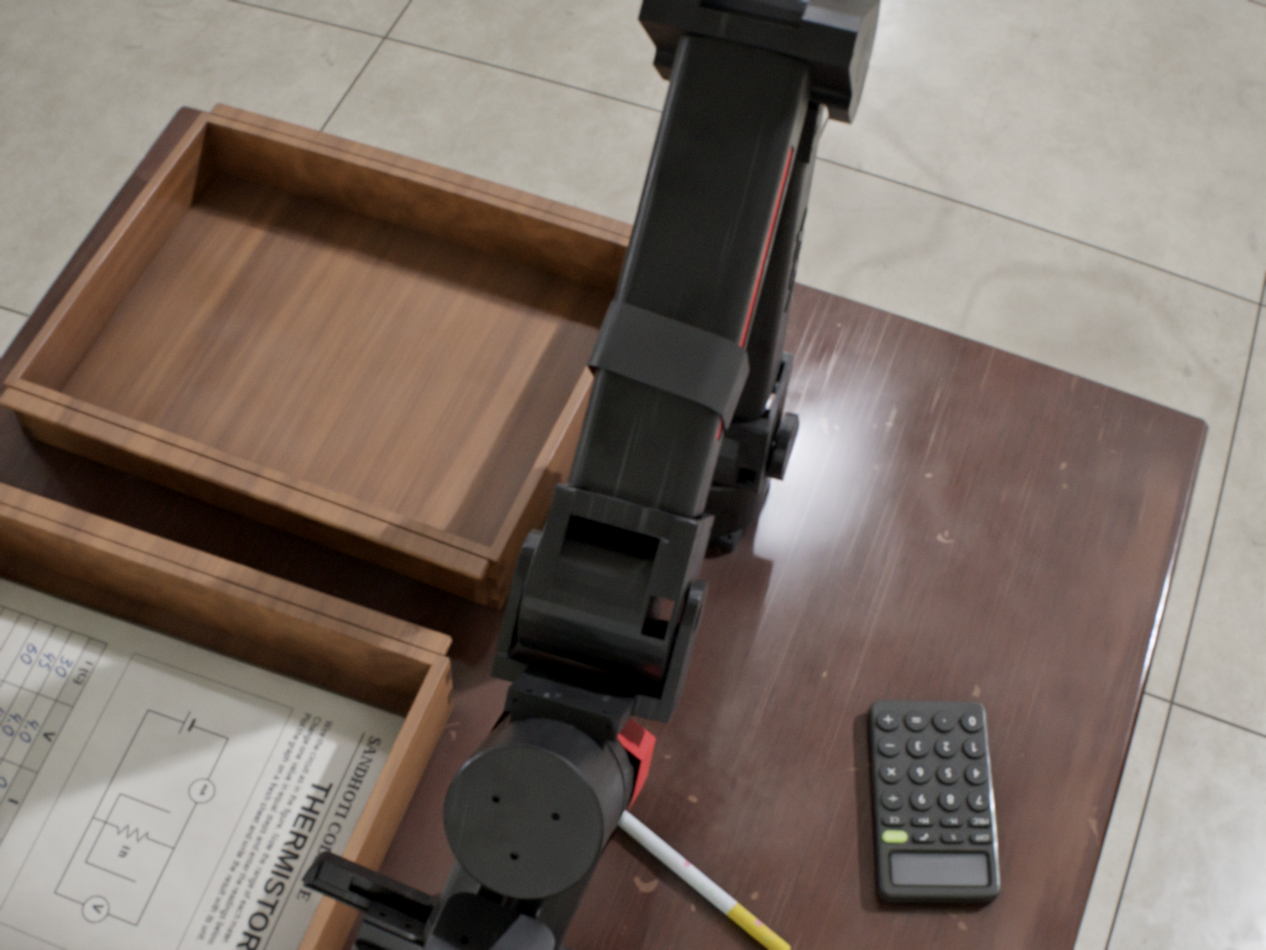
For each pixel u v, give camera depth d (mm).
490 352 1114
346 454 1078
